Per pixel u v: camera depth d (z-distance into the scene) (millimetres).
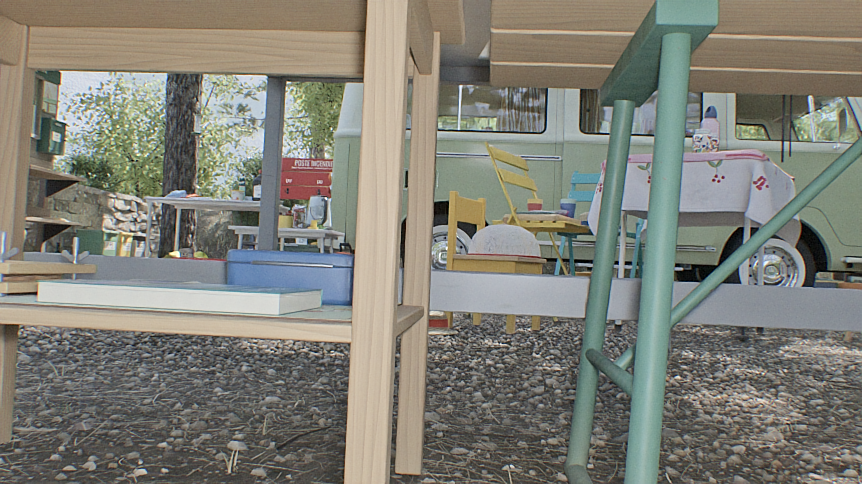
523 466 895
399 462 830
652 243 542
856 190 5531
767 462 995
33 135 6670
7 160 881
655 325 530
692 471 927
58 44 890
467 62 2362
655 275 536
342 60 863
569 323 3628
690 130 6261
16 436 916
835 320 906
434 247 5851
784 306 913
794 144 5580
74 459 850
